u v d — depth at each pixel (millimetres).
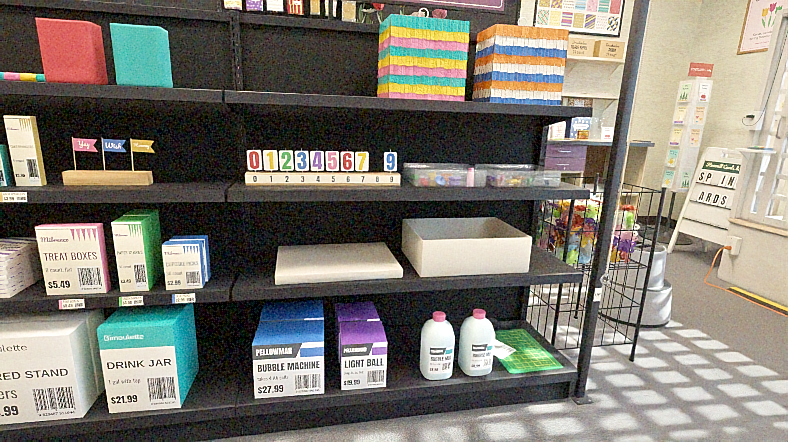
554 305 2444
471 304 1892
